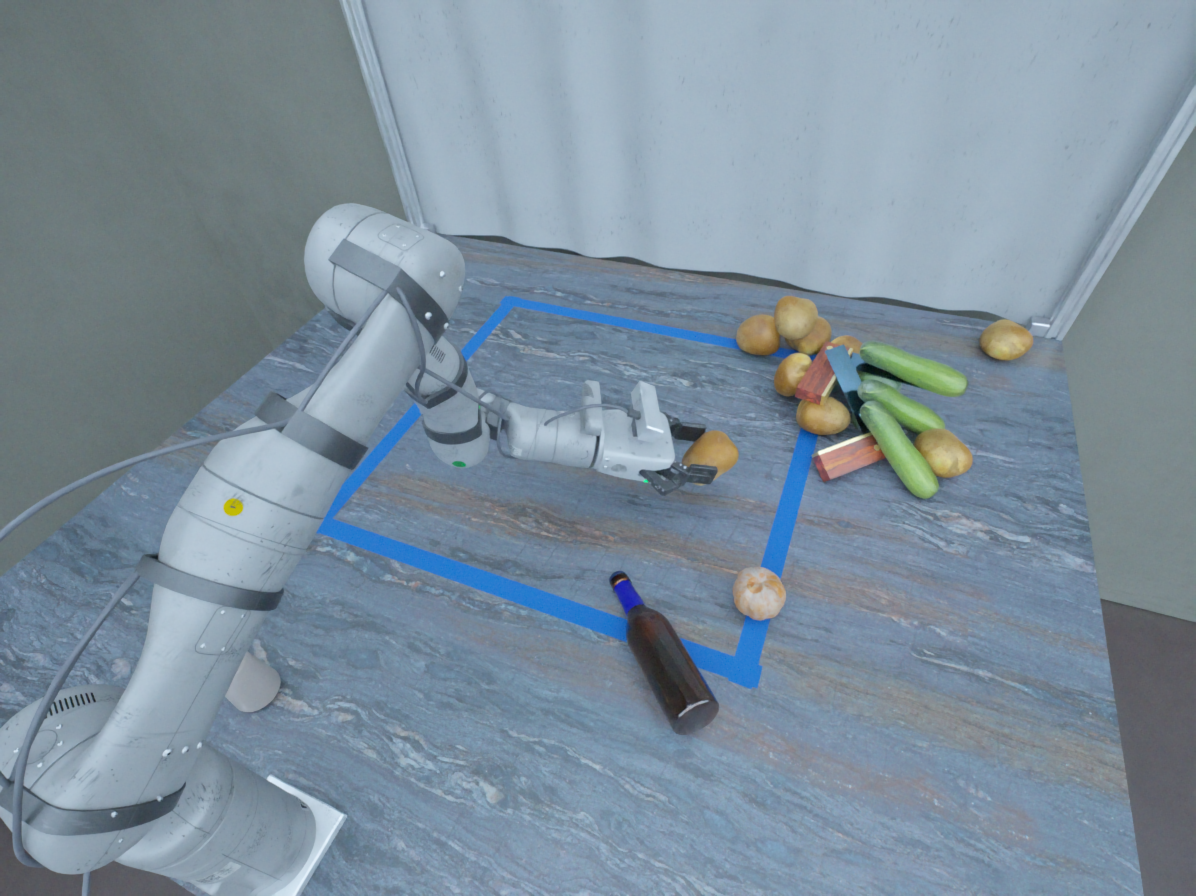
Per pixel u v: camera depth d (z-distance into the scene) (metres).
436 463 1.016
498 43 1.191
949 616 0.778
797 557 0.851
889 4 0.925
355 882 0.622
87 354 1.773
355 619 0.827
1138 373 1.255
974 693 0.712
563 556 0.875
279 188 1.764
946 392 0.900
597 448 0.800
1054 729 0.680
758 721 0.705
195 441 0.380
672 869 0.613
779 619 0.789
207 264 2.051
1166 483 1.407
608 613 0.810
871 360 0.969
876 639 0.763
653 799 0.657
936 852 0.609
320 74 1.451
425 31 1.234
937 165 1.053
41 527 1.764
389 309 0.442
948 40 0.932
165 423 2.042
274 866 0.580
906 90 0.992
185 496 0.424
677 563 0.856
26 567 0.920
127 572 0.902
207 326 2.102
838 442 0.994
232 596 0.414
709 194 1.246
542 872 0.618
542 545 0.891
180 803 0.481
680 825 0.639
